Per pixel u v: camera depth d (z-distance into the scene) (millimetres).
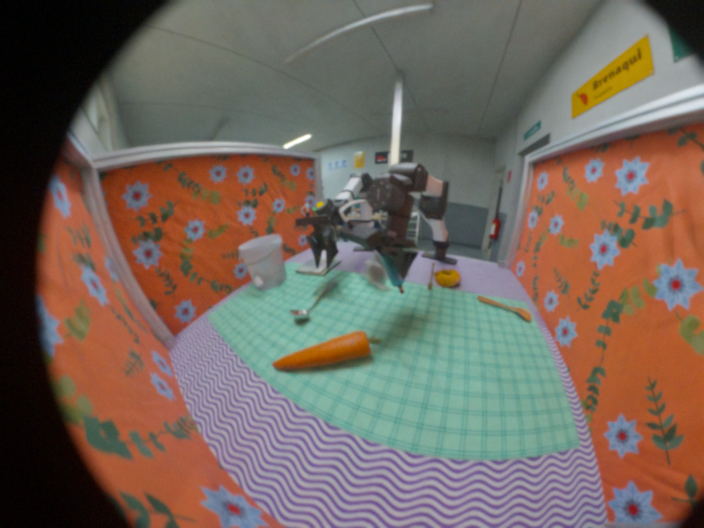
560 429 147
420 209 560
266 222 599
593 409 134
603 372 151
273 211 622
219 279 406
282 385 236
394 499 97
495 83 874
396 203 283
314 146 3438
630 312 124
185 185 178
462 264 823
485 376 293
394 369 313
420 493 106
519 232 701
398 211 327
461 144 2925
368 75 972
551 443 131
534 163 501
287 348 320
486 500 82
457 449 168
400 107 1218
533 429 168
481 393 259
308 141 2946
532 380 264
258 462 93
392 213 331
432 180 416
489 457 145
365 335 323
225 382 188
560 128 615
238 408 157
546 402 209
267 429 150
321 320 422
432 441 184
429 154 3268
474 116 1844
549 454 115
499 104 1282
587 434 111
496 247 2699
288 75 627
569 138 219
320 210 464
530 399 225
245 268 534
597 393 144
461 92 1239
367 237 256
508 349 353
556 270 408
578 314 280
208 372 184
